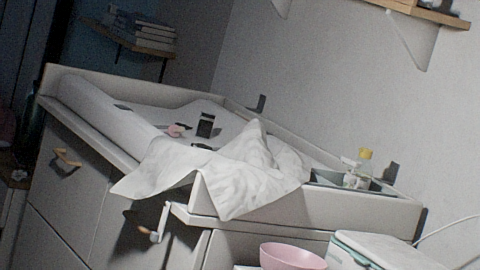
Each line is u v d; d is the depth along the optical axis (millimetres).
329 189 2140
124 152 2362
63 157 2560
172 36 3350
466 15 2270
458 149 2231
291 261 2073
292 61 2804
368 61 2531
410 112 2377
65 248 2560
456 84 2265
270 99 2867
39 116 3634
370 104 2501
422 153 2323
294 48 2805
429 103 2328
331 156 2537
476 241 2149
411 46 2312
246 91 2976
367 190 2319
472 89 2222
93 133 2468
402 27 2287
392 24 2289
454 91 2267
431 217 2270
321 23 2718
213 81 3140
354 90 2561
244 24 3039
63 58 4157
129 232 2286
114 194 2376
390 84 2450
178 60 3346
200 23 3260
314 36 2736
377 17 2527
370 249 2012
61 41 4162
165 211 2061
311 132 2685
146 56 3541
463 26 2245
